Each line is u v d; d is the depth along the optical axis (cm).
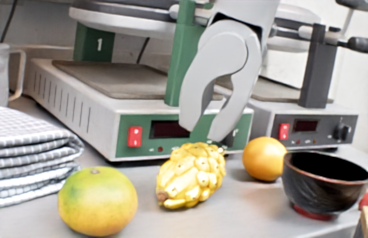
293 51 92.8
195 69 50.6
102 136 67.3
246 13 48.4
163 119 68.3
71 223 45.9
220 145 75.8
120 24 72.7
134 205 47.8
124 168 68.3
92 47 95.6
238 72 49.6
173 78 69.7
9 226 46.5
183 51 68.7
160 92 79.2
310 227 57.6
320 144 89.2
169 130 69.3
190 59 69.8
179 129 70.2
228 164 77.1
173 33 75.1
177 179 55.6
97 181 46.3
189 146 59.8
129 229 50.6
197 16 69.7
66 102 78.1
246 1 48.0
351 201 57.1
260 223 56.9
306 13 90.1
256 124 83.5
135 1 72.0
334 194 56.1
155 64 123.2
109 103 66.7
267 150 69.0
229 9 48.9
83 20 75.4
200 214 57.1
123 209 46.2
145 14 72.7
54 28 108.8
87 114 71.3
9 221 47.5
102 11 73.3
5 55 72.4
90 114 70.5
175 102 70.6
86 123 71.7
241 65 49.3
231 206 60.8
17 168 51.0
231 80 51.3
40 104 93.9
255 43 48.2
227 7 49.1
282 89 104.1
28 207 51.5
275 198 65.6
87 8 74.7
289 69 266.2
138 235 49.7
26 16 104.3
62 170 56.3
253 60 48.8
